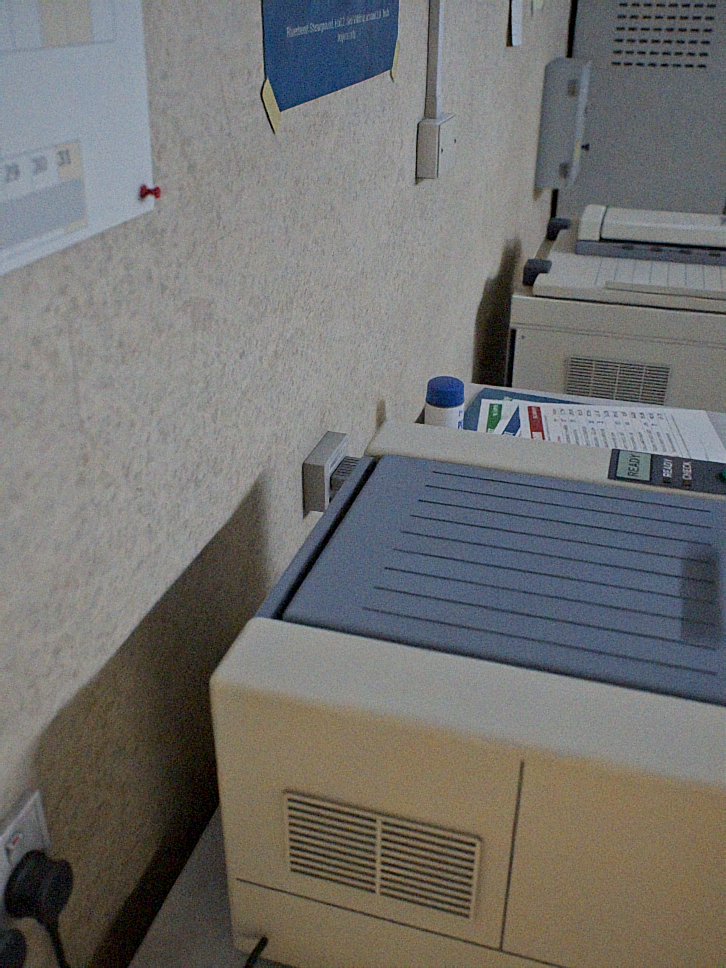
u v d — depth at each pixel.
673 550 0.681
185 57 0.651
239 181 0.764
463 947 0.598
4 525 0.531
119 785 0.714
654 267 2.006
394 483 0.767
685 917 0.530
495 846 0.548
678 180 2.959
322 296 1.006
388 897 0.593
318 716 0.542
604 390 1.956
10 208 0.493
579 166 2.813
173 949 0.688
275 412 0.920
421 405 1.583
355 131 1.033
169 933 0.699
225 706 0.561
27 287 0.520
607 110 2.927
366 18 0.995
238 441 0.841
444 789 0.539
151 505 0.698
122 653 0.688
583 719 0.526
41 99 0.502
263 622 0.603
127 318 0.627
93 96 0.547
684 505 0.738
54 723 0.612
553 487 0.761
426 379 1.591
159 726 0.767
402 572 0.654
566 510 0.730
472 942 0.593
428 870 0.570
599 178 3.025
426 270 1.471
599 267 2.003
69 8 0.511
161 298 0.667
